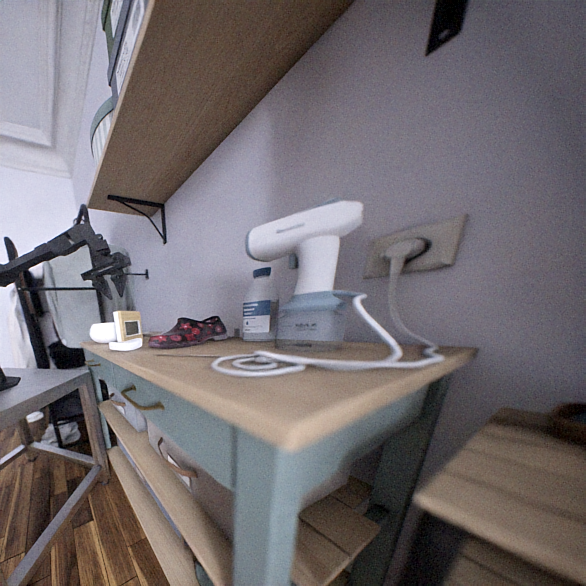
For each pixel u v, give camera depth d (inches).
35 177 69.21
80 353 64.41
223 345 17.16
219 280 24.16
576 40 7.43
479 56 8.94
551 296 8.69
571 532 4.47
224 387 7.18
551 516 4.81
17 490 32.17
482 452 7.01
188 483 14.99
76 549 22.97
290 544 6.69
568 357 8.65
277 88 15.44
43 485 32.78
